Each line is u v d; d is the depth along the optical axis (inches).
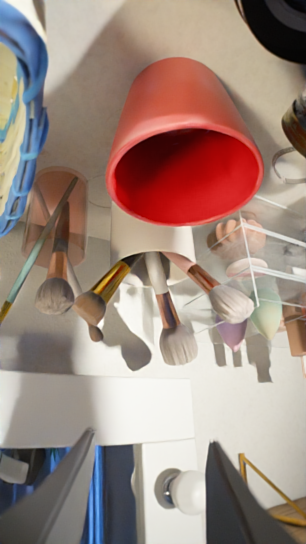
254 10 5.12
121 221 12.85
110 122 11.26
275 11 5.13
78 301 11.42
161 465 13.93
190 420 15.55
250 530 2.30
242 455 17.75
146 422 14.46
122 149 7.57
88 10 7.81
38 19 5.39
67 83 9.75
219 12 7.97
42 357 15.14
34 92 4.78
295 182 14.09
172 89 7.78
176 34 8.51
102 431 13.36
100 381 14.24
